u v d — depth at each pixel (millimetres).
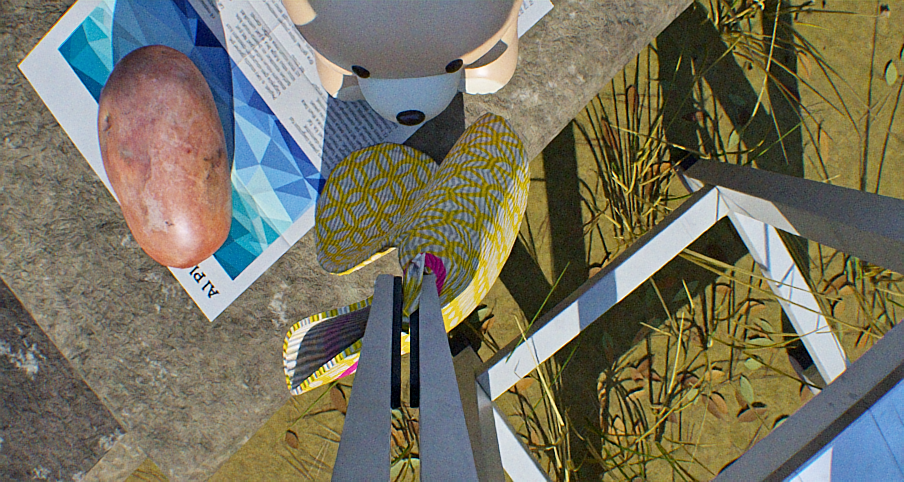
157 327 429
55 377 510
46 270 424
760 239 946
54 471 519
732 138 1137
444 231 219
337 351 244
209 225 377
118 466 541
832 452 411
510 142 307
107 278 425
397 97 280
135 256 424
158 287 426
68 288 426
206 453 438
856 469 412
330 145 416
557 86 414
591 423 1158
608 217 1044
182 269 424
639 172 1141
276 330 430
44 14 406
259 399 434
